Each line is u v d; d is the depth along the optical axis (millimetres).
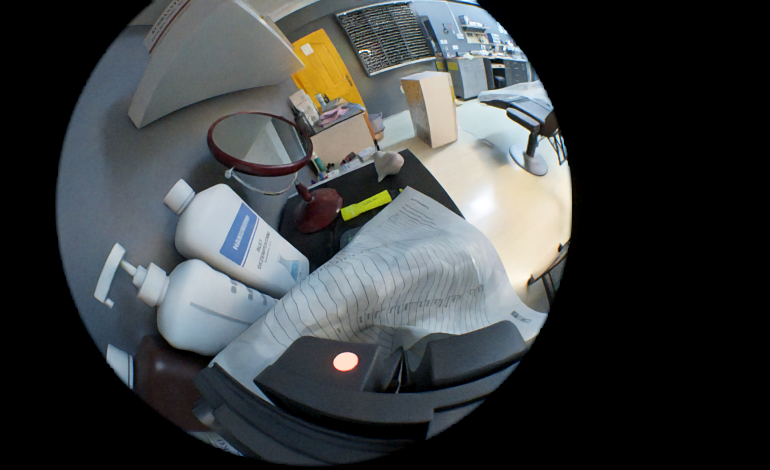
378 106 2477
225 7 57
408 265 98
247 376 59
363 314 118
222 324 95
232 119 240
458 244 107
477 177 971
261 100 591
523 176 577
